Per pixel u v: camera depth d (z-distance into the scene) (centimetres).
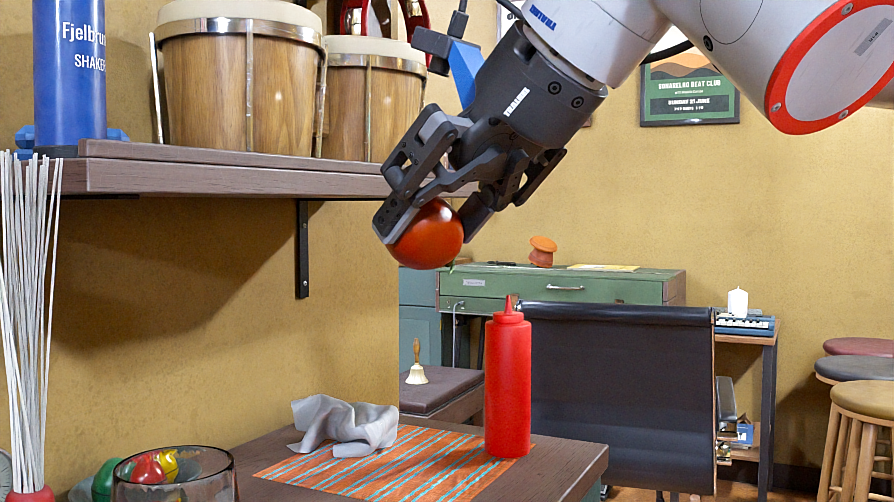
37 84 50.7
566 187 335.8
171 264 82.7
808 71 32.4
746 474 307.5
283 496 76.5
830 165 288.0
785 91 32.9
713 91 304.3
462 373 282.7
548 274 293.0
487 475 82.4
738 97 300.0
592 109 46.2
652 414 187.7
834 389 201.6
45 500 29.6
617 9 41.1
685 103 309.5
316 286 107.2
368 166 74.7
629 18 41.4
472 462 86.5
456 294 311.2
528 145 50.8
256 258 95.4
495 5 346.2
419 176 46.2
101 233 74.3
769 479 297.4
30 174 29.5
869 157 281.8
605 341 183.3
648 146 318.8
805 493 295.1
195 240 85.9
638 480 191.0
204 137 68.6
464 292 309.6
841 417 229.5
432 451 90.4
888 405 184.3
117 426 76.6
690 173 311.7
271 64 68.9
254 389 95.7
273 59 69.0
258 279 95.9
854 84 34.4
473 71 50.3
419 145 45.7
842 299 288.6
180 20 67.1
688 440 185.4
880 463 285.3
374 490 78.0
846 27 31.2
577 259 335.4
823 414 293.7
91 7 51.4
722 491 298.6
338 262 112.0
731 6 33.8
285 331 101.1
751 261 302.9
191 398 85.9
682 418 185.4
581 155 332.0
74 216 71.5
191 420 85.9
